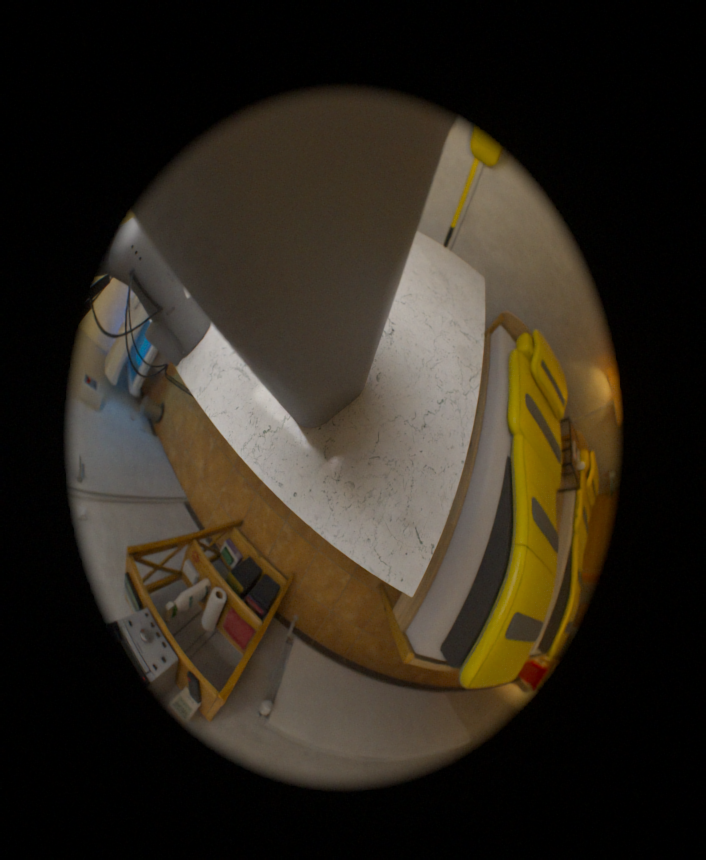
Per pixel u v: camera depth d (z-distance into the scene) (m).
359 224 0.063
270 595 0.752
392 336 0.398
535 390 0.585
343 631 0.918
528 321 0.676
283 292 0.075
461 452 0.337
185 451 1.171
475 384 0.378
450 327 0.419
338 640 0.898
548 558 0.298
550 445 0.509
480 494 0.594
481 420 0.774
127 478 0.524
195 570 0.534
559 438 0.529
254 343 0.100
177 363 0.378
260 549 1.039
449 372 0.381
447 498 0.315
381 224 0.068
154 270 0.153
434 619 0.470
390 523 0.306
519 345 0.694
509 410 0.609
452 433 0.346
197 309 0.350
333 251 0.071
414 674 0.789
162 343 0.300
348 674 0.655
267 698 0.346
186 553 0.551
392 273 0.110
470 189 0.362
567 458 0.703
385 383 0.367
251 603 0.645
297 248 0.059
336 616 0.947
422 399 0.362
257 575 0.828
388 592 0.989
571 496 0.553
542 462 0.508
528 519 0.366
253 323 0.084
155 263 0.145
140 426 0.964
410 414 0.353
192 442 1.192
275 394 0.192
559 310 0.378
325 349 0.146
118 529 0.299
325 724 0.299
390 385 0.367
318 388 0.199
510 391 0.633
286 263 0.062
